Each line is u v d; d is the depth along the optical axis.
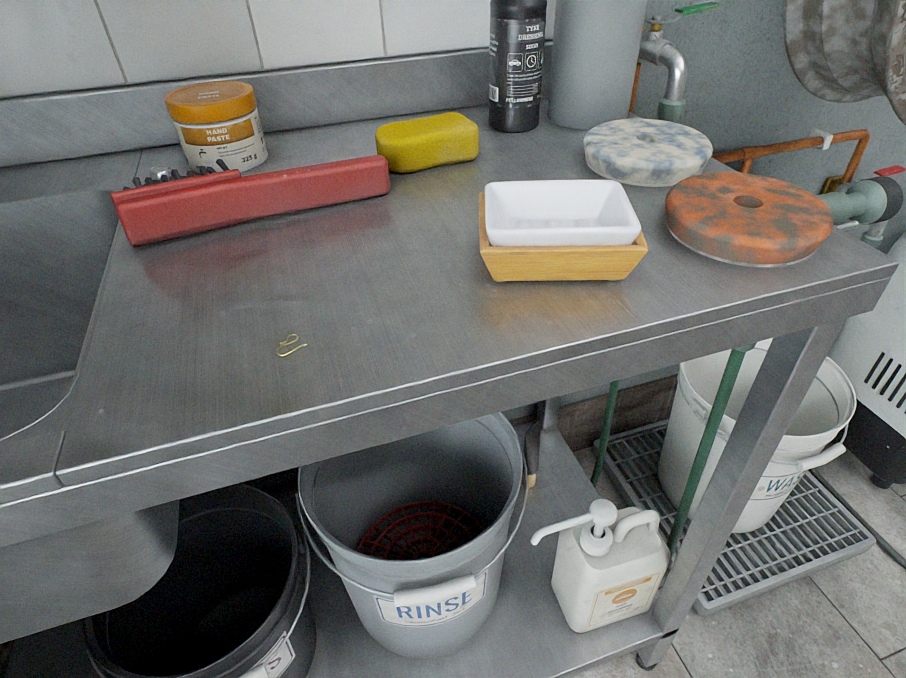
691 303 0.412
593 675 1.015
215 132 0.579
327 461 0.836
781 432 0.598
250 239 0.500
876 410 1.230
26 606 0.427
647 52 0.745
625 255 0.409
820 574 1.151
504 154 0.638
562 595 0.910
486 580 0.793
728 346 0.442
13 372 0.671
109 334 0.398
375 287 0.437
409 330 0.395
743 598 1.095
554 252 0.406
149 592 0.819
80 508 0.326
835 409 1.060
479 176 0.593
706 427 0.758
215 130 0.578
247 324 0.404
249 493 0.823
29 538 0.328
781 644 1.049
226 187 0.489
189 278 0.452
